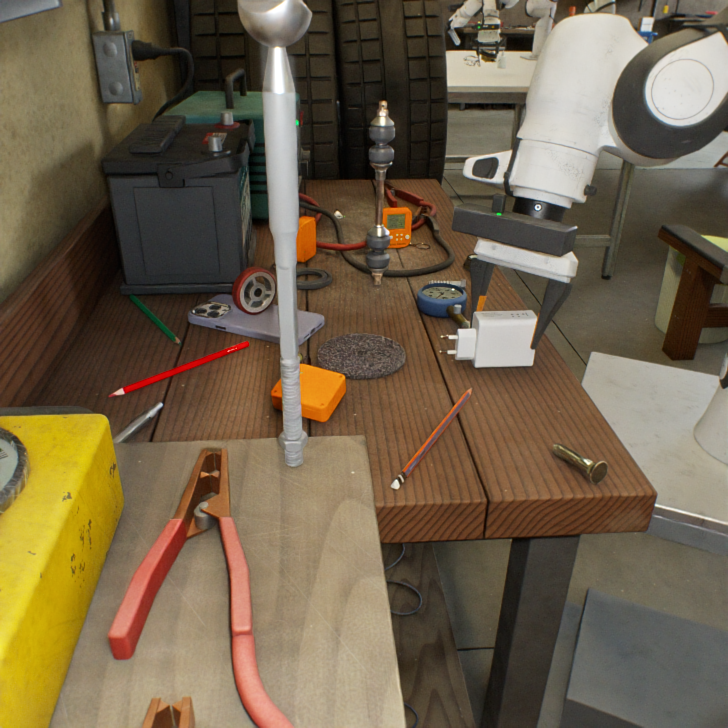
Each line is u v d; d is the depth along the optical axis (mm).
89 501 341
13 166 751
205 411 684
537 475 602
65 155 915
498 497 575
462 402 699
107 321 865
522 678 754
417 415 685
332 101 1496
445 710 1136
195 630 331
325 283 972
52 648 288
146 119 1390
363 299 938
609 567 1721
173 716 292
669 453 923
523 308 919
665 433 965
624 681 1154
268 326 835
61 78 907
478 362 763
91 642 324
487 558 1742
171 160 854
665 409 1021
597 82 660
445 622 1294
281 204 358
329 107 1498
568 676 1272
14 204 751
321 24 1457
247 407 692
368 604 347
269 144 345
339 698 301
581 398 717
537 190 697
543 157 680
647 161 666
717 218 4422
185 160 855
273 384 733
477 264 760
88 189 1008
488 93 2966
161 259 914
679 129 573
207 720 291
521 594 690
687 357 2694
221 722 290
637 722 1090
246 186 1041
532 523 588
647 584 1673
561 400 713
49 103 862
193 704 297
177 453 457
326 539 388
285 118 338
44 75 848
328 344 804
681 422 991
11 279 739
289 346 403
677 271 2778
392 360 771
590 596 1316
